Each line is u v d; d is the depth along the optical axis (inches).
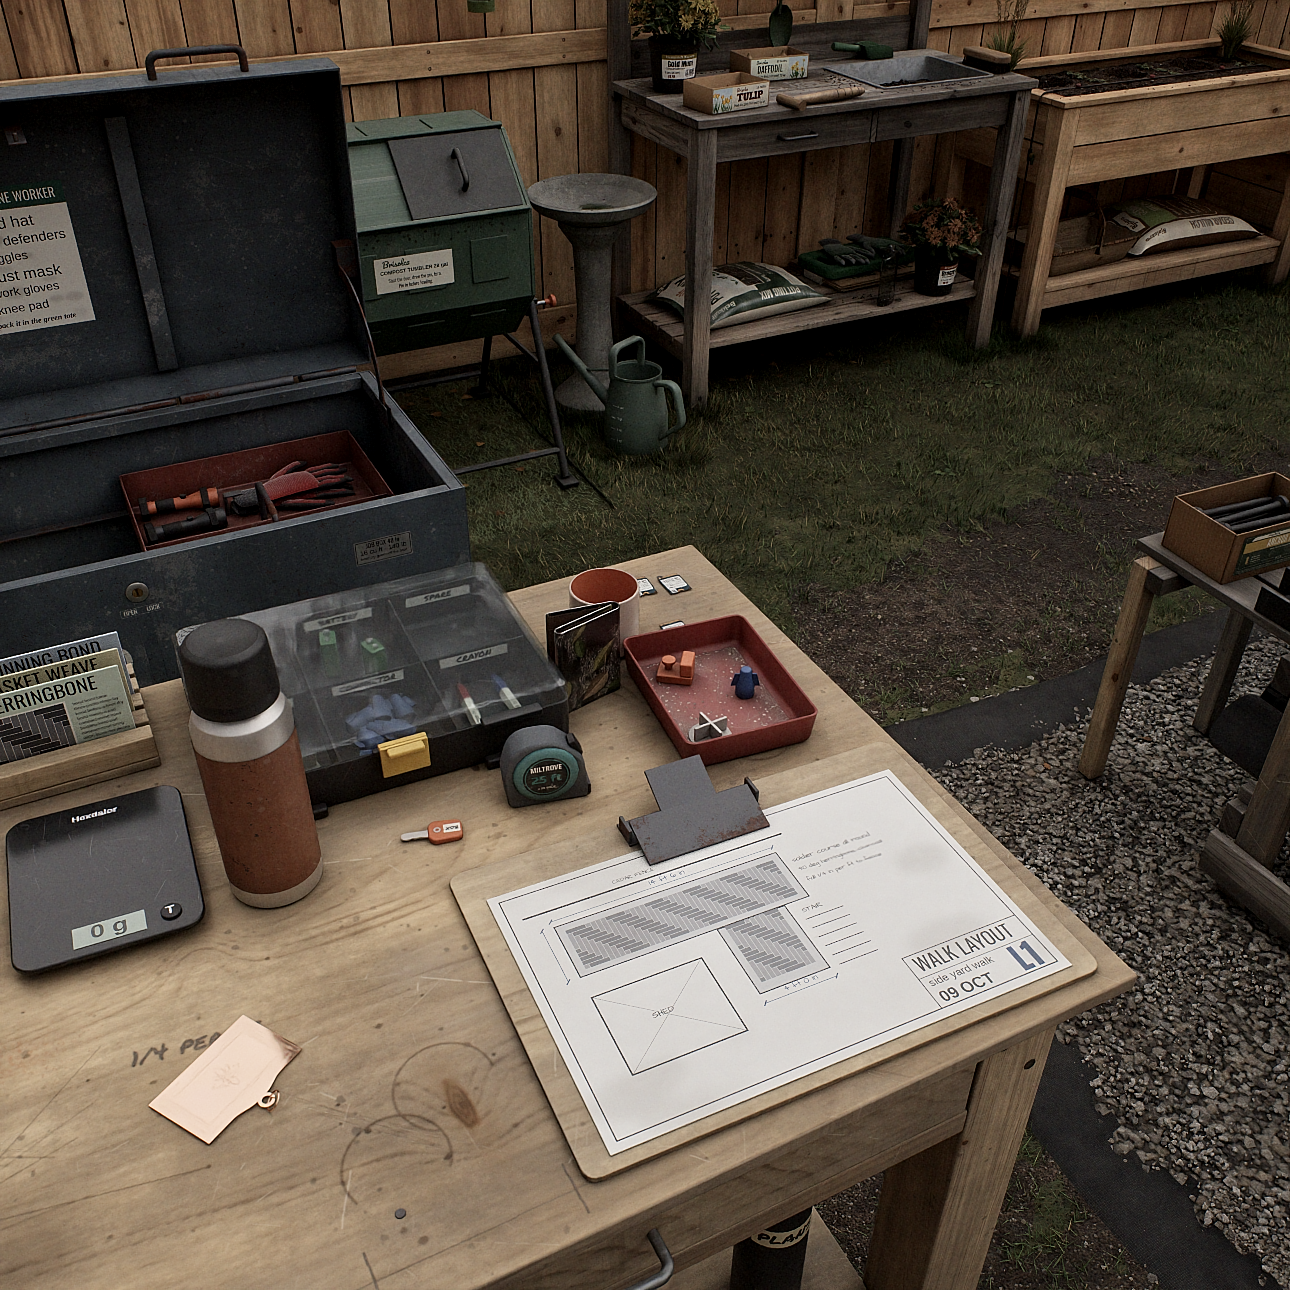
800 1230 52.29
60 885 44.89
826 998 41.50
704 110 136.12
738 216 171.43
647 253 168.04
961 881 45.78
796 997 41.53
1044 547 129.88
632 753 51.96
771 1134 37.77
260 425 109.60
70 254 99.97
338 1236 35.14
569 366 167.09
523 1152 37.26
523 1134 37.74
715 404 156.39
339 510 91.28
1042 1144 74.81
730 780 50.63
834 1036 40.28
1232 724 89.30
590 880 45.76
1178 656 114.36
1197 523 87.07
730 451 147.18
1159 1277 68.19
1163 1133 75.26
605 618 52.74
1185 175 199.45
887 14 164.83
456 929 44.24
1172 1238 69.86
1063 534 132.13
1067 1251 69.36
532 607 60.66
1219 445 148.98
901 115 146.32
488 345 152.94
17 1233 35.16
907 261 171.69
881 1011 41.08
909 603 121.43
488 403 158.47
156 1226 35.35
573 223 139.83
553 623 52.96
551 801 49.54
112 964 42.91
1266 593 82.66
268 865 43.63
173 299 105.67
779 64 148.47
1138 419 154.59
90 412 103.01
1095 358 169.79
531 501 137.95
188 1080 39.12
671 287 160.39
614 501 137.38
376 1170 36.77
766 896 45.15
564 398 155.14
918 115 147.37
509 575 125.16
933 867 46.35
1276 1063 79.54
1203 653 114.98
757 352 170.98
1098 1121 75.81
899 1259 54.08
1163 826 96.94
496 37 144.19
